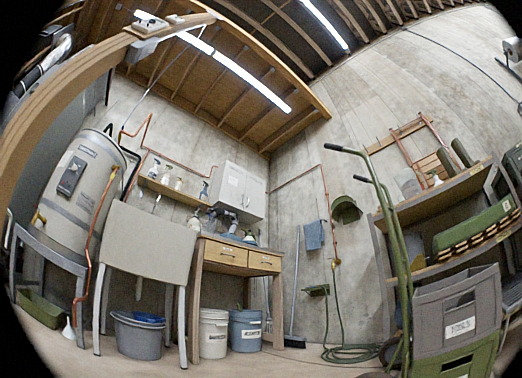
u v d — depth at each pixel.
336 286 1.403
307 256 1.766
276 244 2.158
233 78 1.919
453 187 0.704
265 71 1.826
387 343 0.541
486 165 0.480
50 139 0.461
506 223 0.312
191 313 0.837
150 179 1.297
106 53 0.252
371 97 1.875
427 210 0.946
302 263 1.774
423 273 0.630
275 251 1.502
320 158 2.173
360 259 1.355
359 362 0.655
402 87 1.545
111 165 0.807
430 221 1.021
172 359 0.621
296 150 2.598
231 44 1.521
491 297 0.152
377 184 0.602
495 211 0.390
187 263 0.873
